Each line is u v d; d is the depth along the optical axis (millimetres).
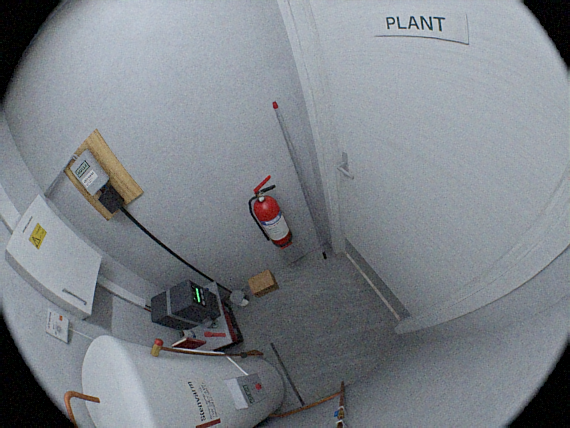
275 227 1051
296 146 986
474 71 172
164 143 660
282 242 1170
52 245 309
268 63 651
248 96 714
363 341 1074
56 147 329
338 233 1412
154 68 454
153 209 803
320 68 587
